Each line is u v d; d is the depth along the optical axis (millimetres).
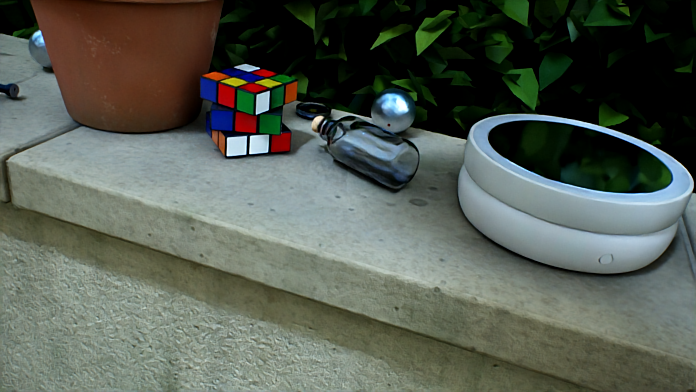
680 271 415
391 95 556
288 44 871
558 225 381
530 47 833
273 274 410
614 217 368
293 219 418
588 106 780
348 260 386
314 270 397
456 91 784
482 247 414
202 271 473
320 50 849
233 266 420
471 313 370
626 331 349
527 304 361
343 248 393
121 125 506
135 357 545
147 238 437
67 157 463
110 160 466
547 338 359
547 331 357
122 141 499
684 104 781
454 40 768
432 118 948
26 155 458
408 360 440
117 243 492
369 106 975
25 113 530
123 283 510
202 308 490
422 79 801
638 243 383
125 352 547
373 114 565
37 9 469
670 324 360
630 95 837
